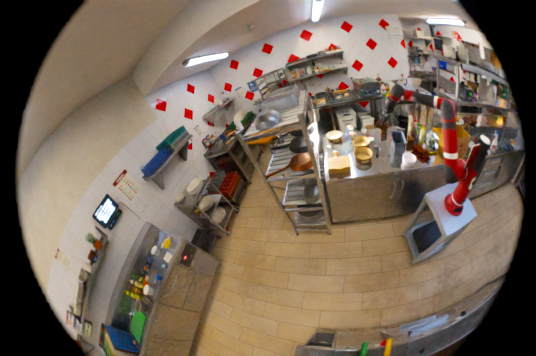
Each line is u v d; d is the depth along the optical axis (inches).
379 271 44.26
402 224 51.97
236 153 110.52
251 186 118.38
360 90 81.38
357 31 67.23
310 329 38.63
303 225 76.94
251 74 115.23
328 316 40.34
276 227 82.76
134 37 24.96
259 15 41.22
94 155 37.93
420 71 82.95
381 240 52.92
